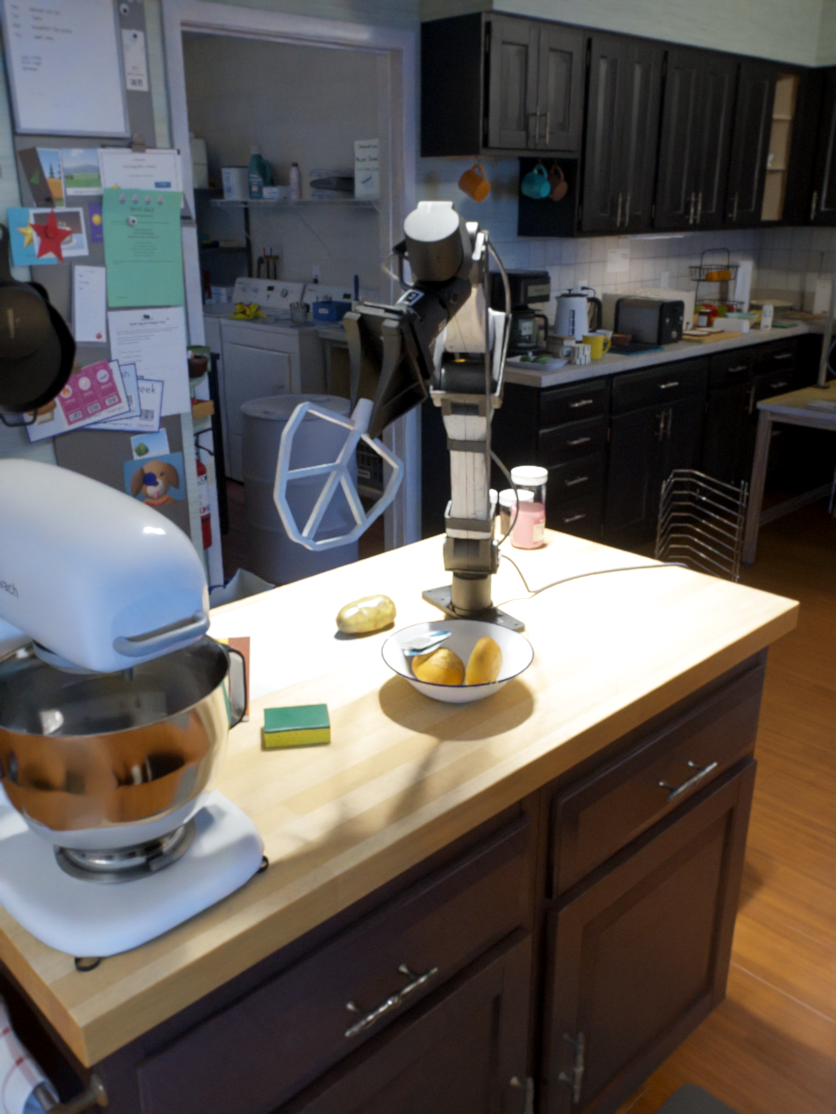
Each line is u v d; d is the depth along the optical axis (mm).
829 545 4536
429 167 3762
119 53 2289
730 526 4803
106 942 822
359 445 5193
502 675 1285
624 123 4000
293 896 915
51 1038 938
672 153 4284
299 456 3849
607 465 4031
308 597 1596
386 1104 1126
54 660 816
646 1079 1647
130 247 2441
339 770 1115
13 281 2076
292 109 5526
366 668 1355
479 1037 1233
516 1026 1286
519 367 3746
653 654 1392
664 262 5009
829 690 3213
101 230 2379
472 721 1217
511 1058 1299
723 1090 1781
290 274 5904
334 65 5199
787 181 5088
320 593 1612
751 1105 1752
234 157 6019
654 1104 1755
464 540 1447
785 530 4741
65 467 2468
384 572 1700
